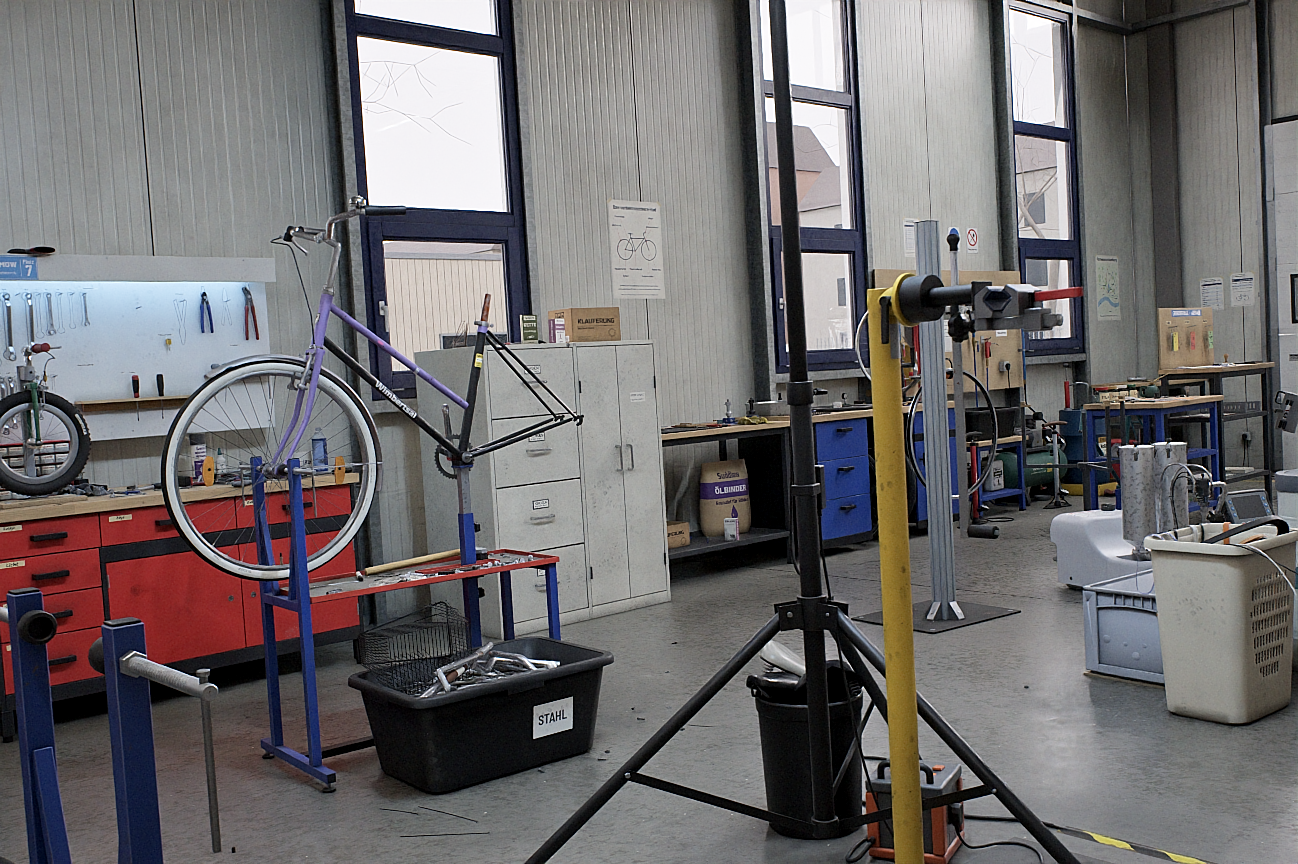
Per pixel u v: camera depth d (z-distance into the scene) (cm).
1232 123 1102.4
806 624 279.6
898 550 254.5
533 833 332.7
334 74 629.4
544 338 717.9
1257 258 1095.7
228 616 508.2
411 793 371.1
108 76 556.4
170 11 574.7
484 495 584.1
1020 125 1029.4
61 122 543.2
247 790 382.9
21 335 516.7
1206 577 388.7
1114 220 1156.4
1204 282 1131.6
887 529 254.8
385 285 635.9
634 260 763.4
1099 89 1137.9
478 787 373.0
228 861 325.5
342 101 617.3
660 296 776.9
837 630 275.4
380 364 632.4
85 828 357.3
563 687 390.6
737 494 751.9
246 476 525.8
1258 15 1075.9
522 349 591.2
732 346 820.6
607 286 749.3
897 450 253.6
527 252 693.8
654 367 646.8
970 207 1001.7
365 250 628.6
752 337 832.5
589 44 739.9
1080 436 1015.3
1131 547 607.7
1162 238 1147.1
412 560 434.6
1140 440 1188.6
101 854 335.9
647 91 770.6
